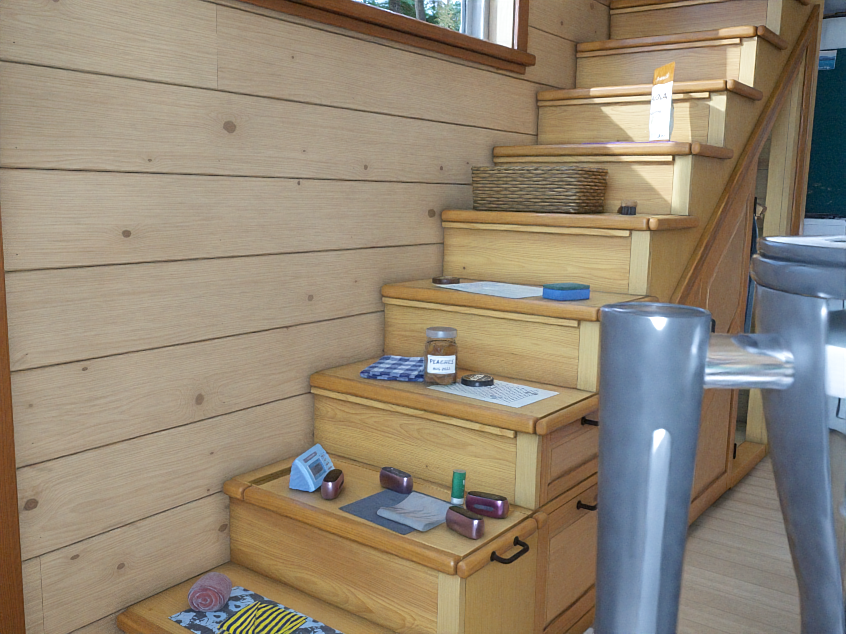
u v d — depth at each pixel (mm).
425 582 1431
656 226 1888
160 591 1618
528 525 1523
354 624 1511
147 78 1470
